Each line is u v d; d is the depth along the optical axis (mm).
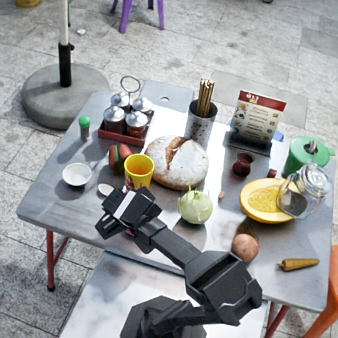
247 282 701
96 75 2299
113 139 1412
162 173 1280
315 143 1319
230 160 1423
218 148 1453
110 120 1362
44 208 1213
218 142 1472
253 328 1087
